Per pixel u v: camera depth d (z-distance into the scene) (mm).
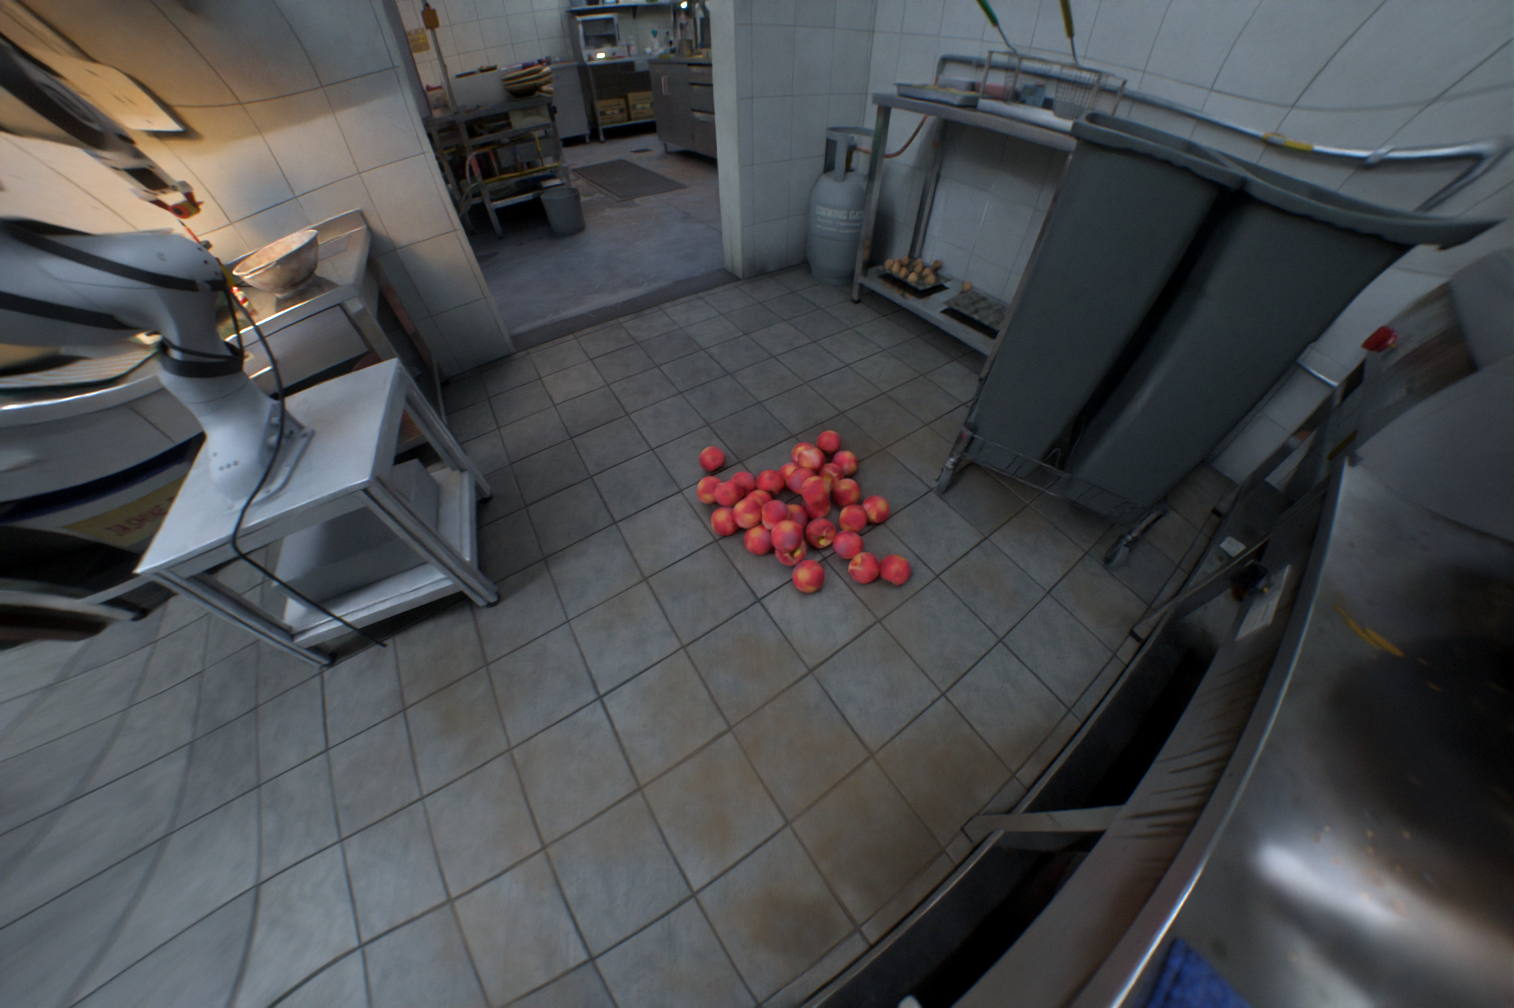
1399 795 214
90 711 724
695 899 635
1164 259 606
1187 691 666
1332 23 644
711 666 893
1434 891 188
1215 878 197
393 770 730
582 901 623
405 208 1135
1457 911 184
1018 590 1001
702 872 660
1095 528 1116
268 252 811
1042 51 1110
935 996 430
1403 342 507
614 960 570
